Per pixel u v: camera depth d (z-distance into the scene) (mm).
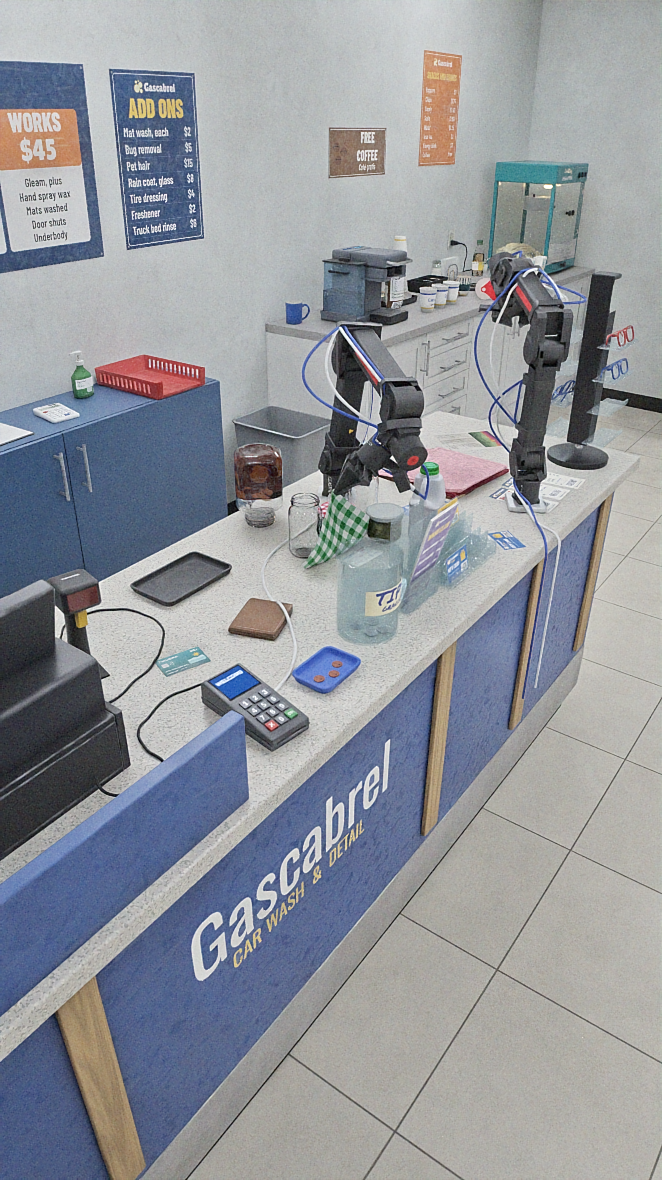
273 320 3803
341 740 1263
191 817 1021
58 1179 1084
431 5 4012
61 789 1073
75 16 2533
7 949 818
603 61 4852
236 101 3195
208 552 1759
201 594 1605
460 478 2069
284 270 3754
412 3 3885
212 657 1420
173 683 1354
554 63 5020
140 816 934
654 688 2855
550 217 4796
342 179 3885
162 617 1531
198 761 995
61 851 851
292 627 1504
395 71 3949
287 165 3548
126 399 2902
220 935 1245
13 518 2543
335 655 1416
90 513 2797
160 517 3086
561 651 2419
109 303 3015
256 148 3365
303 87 3472
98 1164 1159
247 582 1647
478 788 2140
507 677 2049
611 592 3434
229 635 1480
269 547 1781
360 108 3824
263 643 1458
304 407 3828
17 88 2459
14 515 2543
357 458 1639
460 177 4757
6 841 1019
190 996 1227
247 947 1333
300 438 3446
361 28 3648
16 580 2627
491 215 5211
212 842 1057
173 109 2961
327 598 1595
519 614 1968
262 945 1377
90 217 2827
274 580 1655
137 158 2904
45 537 2670
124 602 1577
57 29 2500
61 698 1050
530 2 4783
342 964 1720
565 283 4969
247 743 1226
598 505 2067
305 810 1349
